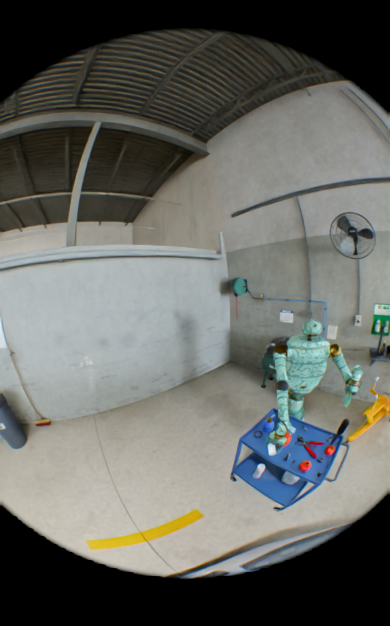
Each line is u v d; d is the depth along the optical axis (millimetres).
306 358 924
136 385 2241
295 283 2145
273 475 656
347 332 1480
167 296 2507
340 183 1079
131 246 2111
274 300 2504
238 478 837
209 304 3039
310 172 1421
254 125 1739
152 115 1809
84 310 1790
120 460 1070
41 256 1254
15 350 1164
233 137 2264
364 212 969
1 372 959
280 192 1980
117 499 549
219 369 3183
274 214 2197
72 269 1660
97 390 1870
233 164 2546
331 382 1639
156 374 2446
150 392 2386
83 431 1383
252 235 2655
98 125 1356
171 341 2590
